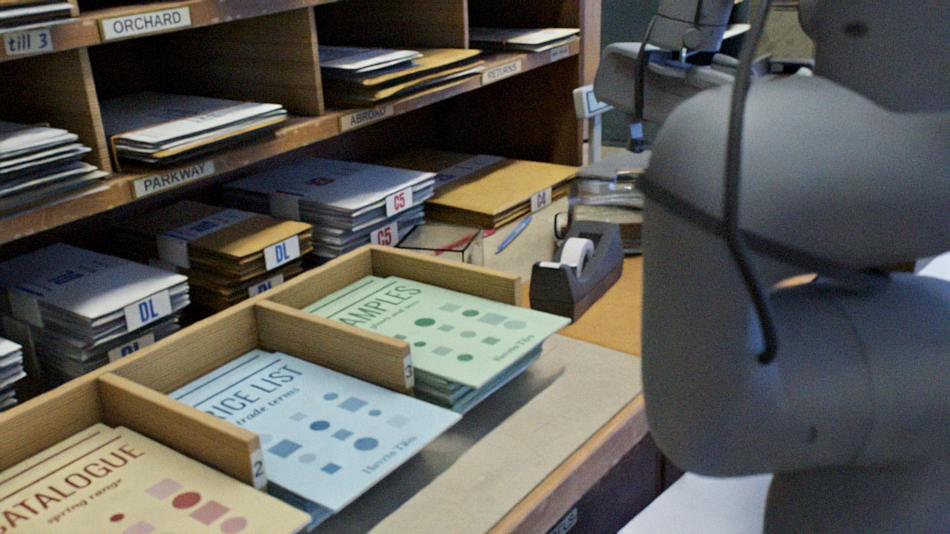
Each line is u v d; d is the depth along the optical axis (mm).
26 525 628
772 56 1667
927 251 436
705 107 426
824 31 434
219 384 809
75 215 821
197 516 621
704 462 462
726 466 458
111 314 863
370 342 778
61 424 735
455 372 761
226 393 793
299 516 612
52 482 673
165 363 801
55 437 733
